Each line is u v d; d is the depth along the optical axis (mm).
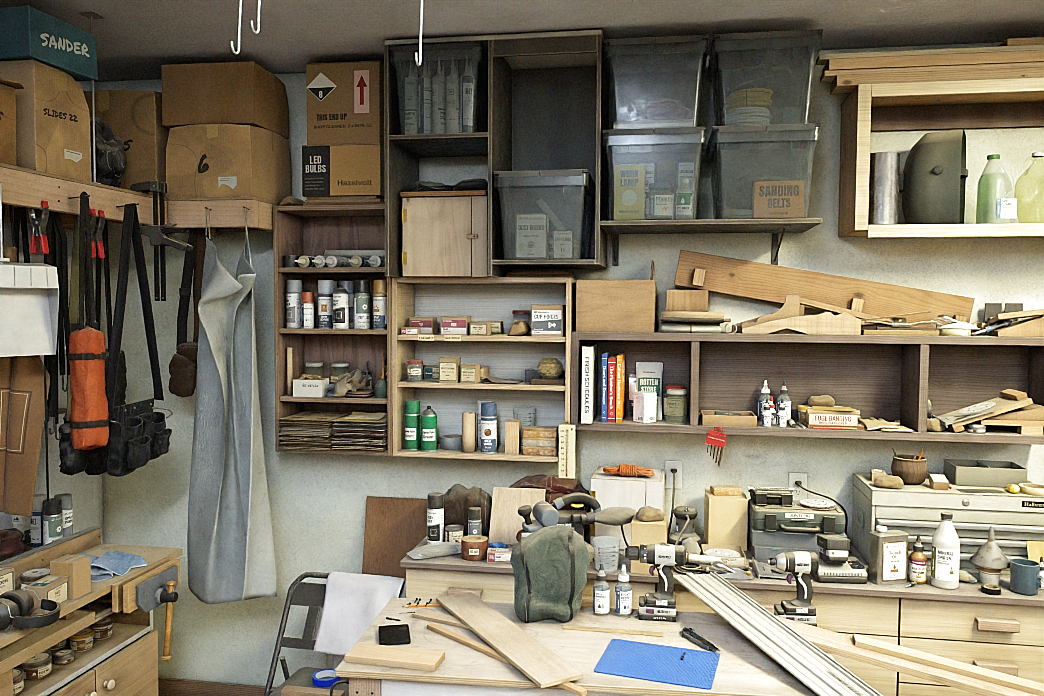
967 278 3198
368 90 3312
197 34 3099
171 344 3781
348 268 3362
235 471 3354
